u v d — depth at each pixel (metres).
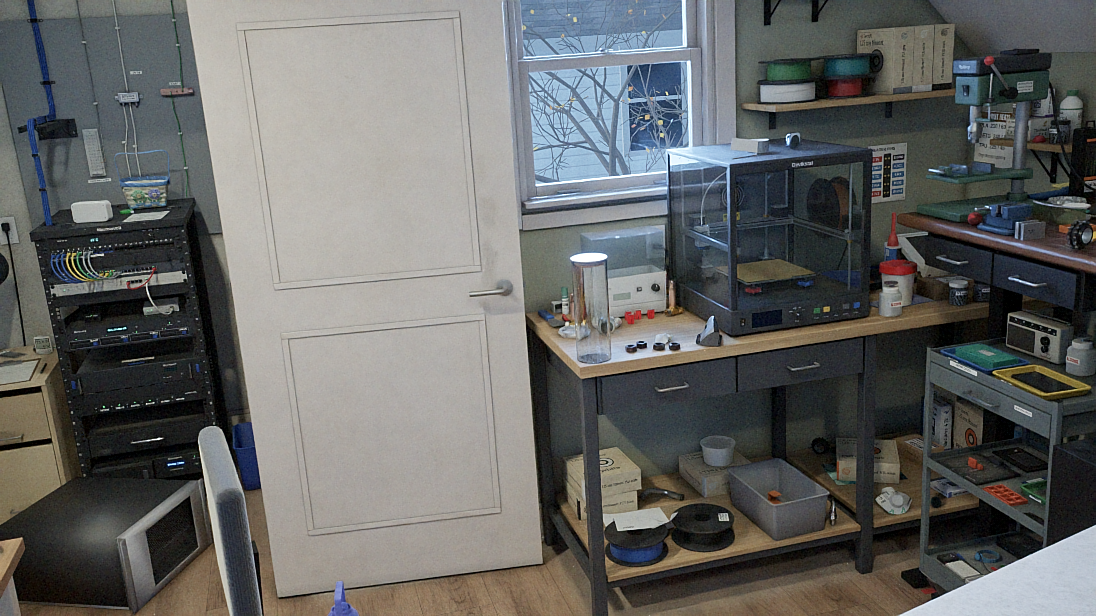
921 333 3.853
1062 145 2.845
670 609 3.123
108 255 3.800
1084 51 3.140
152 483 3.664
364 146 2.993
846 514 3.319
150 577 3.384
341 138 2.978
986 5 3.298
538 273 3.371
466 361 3.206
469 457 3.292
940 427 3.658
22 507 3.950
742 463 3.536
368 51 2.926
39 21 4.115
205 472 2.045
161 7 4.241
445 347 3.185
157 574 3.478
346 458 3.235
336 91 2.942
